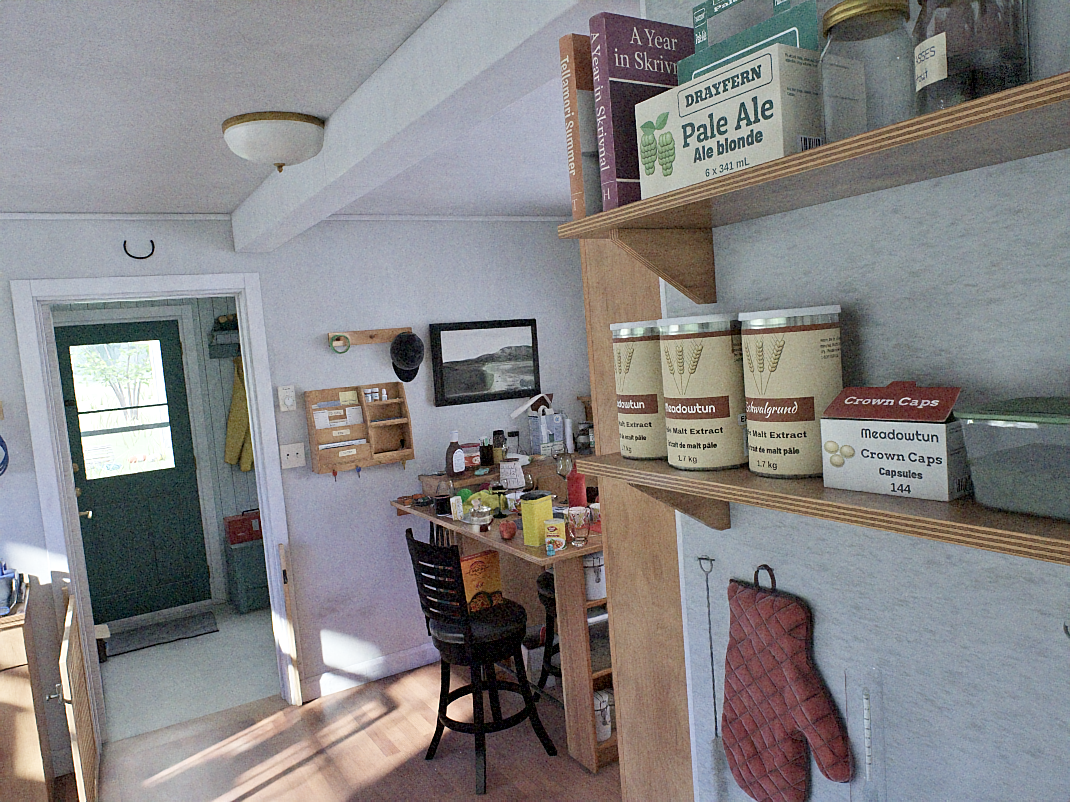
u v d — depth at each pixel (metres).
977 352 0.757
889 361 0.839
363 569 3.989
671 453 0.920
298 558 3.817
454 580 3.046
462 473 3.988
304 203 2.583
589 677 2.965
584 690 2.996
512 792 2.926
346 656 3.957
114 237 3.364
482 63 1.454
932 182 0.775
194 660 4.491
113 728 3.712
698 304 1.052
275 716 3.706
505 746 3.262
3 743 2.840
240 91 1.976
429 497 3.912
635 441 0.996
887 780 0.902
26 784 2.881
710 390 0.876
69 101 1.937
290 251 3.752
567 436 4.435
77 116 2.056
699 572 1.143
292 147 2.233
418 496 3.992
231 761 3.319
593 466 1.010
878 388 0.736
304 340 3.799
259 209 3.104
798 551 0.978
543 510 2.964
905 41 0.782
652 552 1.464
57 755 3.303
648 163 0.877
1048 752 0.741
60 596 3.287
